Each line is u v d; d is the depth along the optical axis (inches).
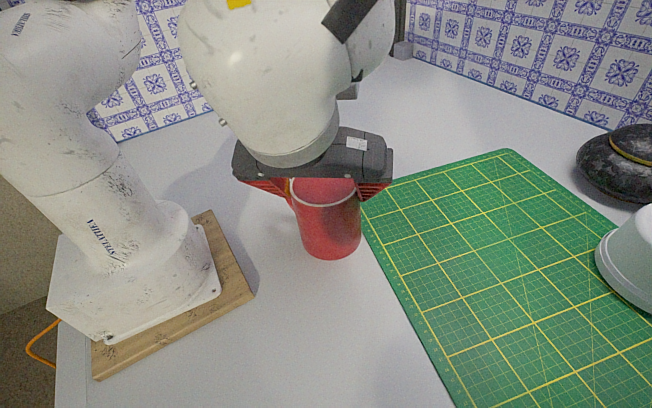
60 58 8.81
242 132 7.57
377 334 13.01
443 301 13.63
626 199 15.96
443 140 22.34
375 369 12.05
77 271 12.42
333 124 8.82
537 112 23.80
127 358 12.74
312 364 12.41
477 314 13.07
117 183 10.77
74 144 9.25
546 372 11.30
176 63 25.43
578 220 16.03
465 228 16.38
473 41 26.96
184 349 13.32
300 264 15.91
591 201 17.00
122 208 11.13
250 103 6.44
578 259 14.43
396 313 13.58
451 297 13.73
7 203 44.84
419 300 13.78
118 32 10.67
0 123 7.94
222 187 20.93
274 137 7.68
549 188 17.84
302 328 13.51
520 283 13.87
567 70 21.85
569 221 16.04
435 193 18.44
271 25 5.77
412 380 11.65
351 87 10.98
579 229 15.62
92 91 9.93
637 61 18.54
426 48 31.67
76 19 9.57
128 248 11.92
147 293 12.53
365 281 14.85
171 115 27.50
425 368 11.90
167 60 24.99
